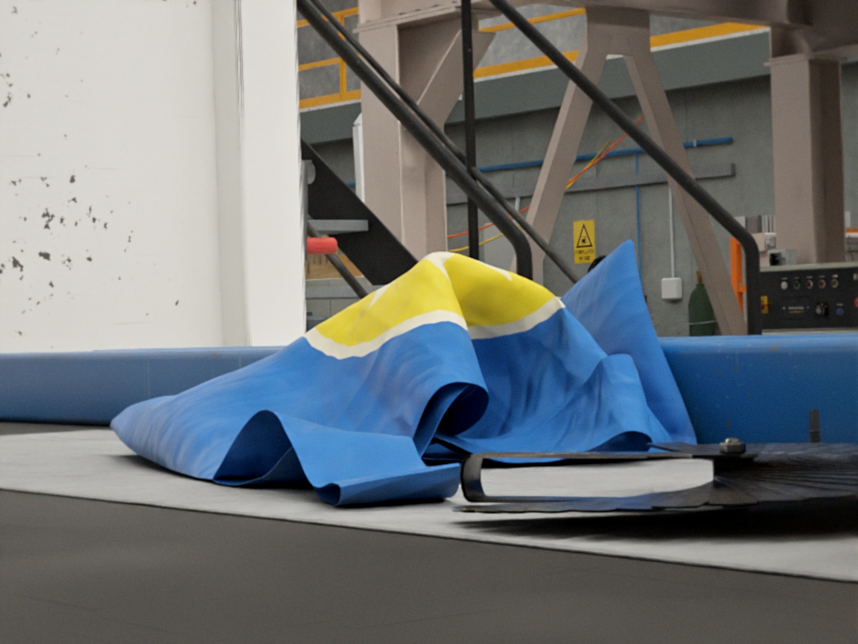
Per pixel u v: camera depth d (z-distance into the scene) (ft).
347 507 2.263
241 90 6.220
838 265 24.688
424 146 14.756
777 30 28.481
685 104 62.313
